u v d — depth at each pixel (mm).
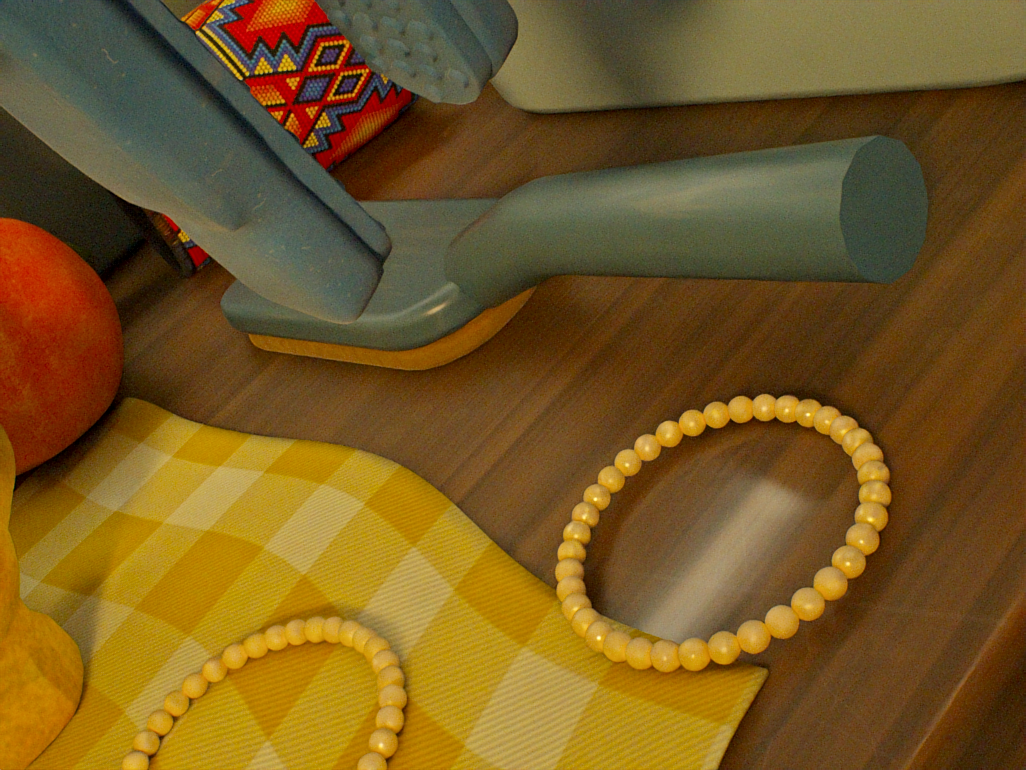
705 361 298
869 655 214
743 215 255
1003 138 308
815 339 285
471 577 277
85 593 355
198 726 284
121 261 562
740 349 295
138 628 329
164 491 378
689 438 280
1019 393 242
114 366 423
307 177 136
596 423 301
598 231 287
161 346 468
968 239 285
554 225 299
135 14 115
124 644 326
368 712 262
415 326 345
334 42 476
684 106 407
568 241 297
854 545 227
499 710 244
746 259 259
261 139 130
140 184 127
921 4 315
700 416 276
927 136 325
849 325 283
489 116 482
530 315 354
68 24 109
